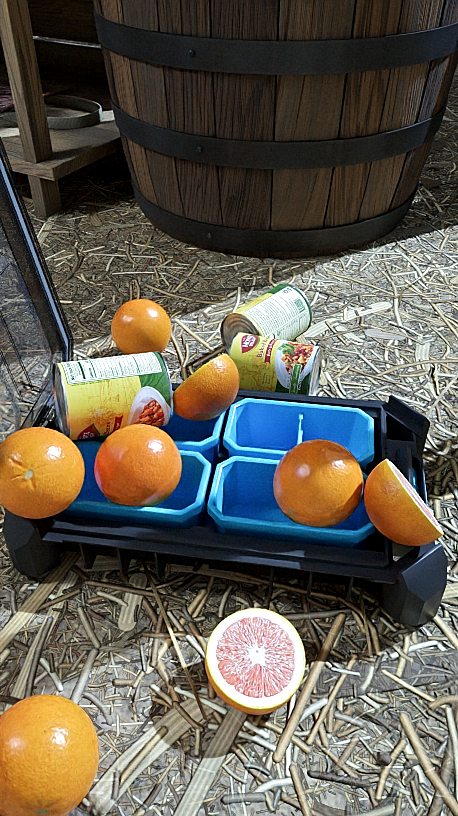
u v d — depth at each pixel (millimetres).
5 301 999
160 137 1009
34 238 651
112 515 598
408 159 1055
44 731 429
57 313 696
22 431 551
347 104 922
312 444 569
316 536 567
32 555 583
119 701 523
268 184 999
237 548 560
